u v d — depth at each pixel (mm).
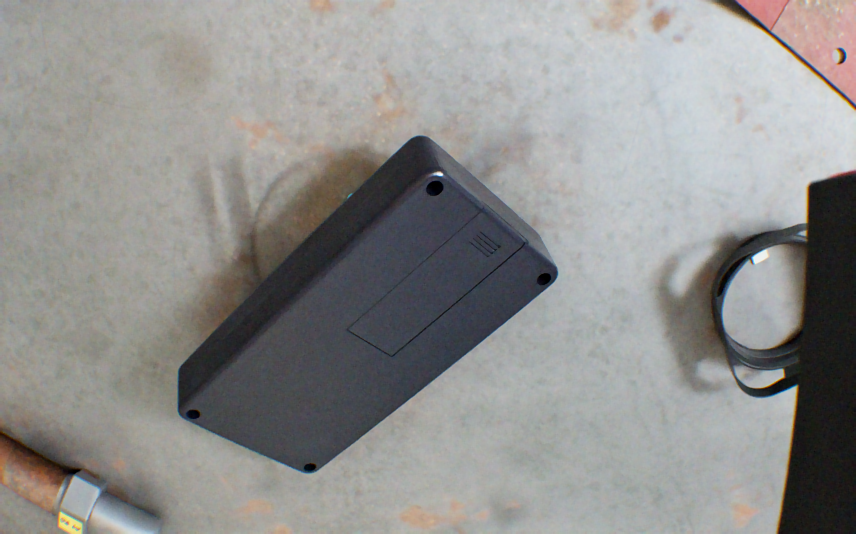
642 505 320
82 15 244
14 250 284
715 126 252
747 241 268
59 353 303
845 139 250
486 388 298
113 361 302
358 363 257
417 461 313
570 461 311
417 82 252
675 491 316
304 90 254
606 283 278
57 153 266
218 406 254
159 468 324
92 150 265
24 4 242
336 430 277
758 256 270
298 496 325
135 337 297
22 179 271
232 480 324
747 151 255
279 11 244
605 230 270
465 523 327
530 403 300
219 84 254
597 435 305
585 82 249
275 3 242
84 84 255
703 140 255
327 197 269
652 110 252
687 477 313
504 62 248
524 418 303
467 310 253
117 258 283
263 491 325
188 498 330
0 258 285
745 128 252
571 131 256
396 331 252
